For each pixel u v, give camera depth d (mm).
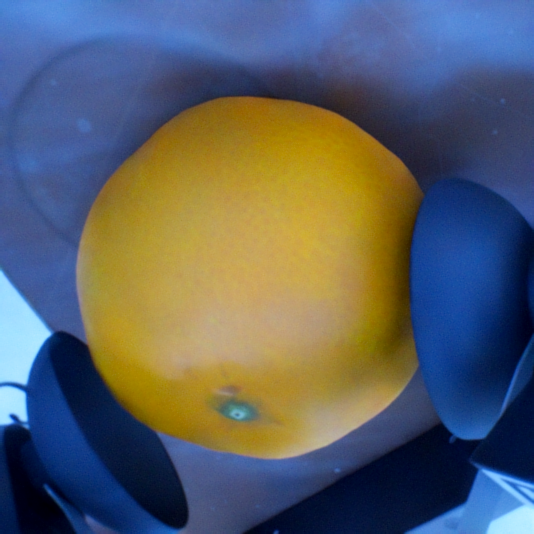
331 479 241
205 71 168
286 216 137
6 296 203
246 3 159
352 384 143
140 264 139
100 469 145
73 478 147
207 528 258
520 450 116
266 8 160
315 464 237
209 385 142
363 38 163
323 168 142
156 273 138
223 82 169
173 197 140
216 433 151
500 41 162
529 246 144
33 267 199
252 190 138
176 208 139
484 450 118
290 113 149
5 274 199
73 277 200
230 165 141
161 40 164
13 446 160
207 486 245
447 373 133
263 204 137
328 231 138
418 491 216
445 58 165
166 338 139
